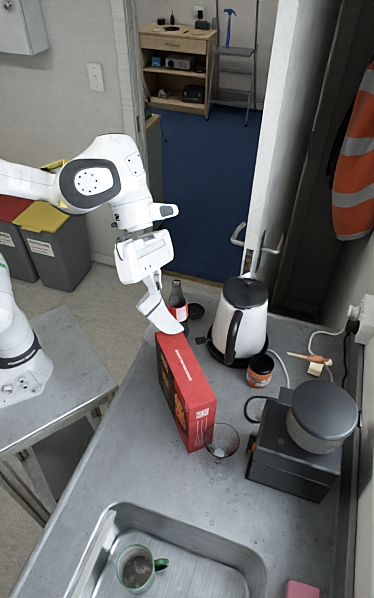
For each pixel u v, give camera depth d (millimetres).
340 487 873
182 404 825
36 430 1020
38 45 1770
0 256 940
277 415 806
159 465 909
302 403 695
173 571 905
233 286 999
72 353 1190
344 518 786
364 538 696
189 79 4749
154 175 2615
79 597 777
